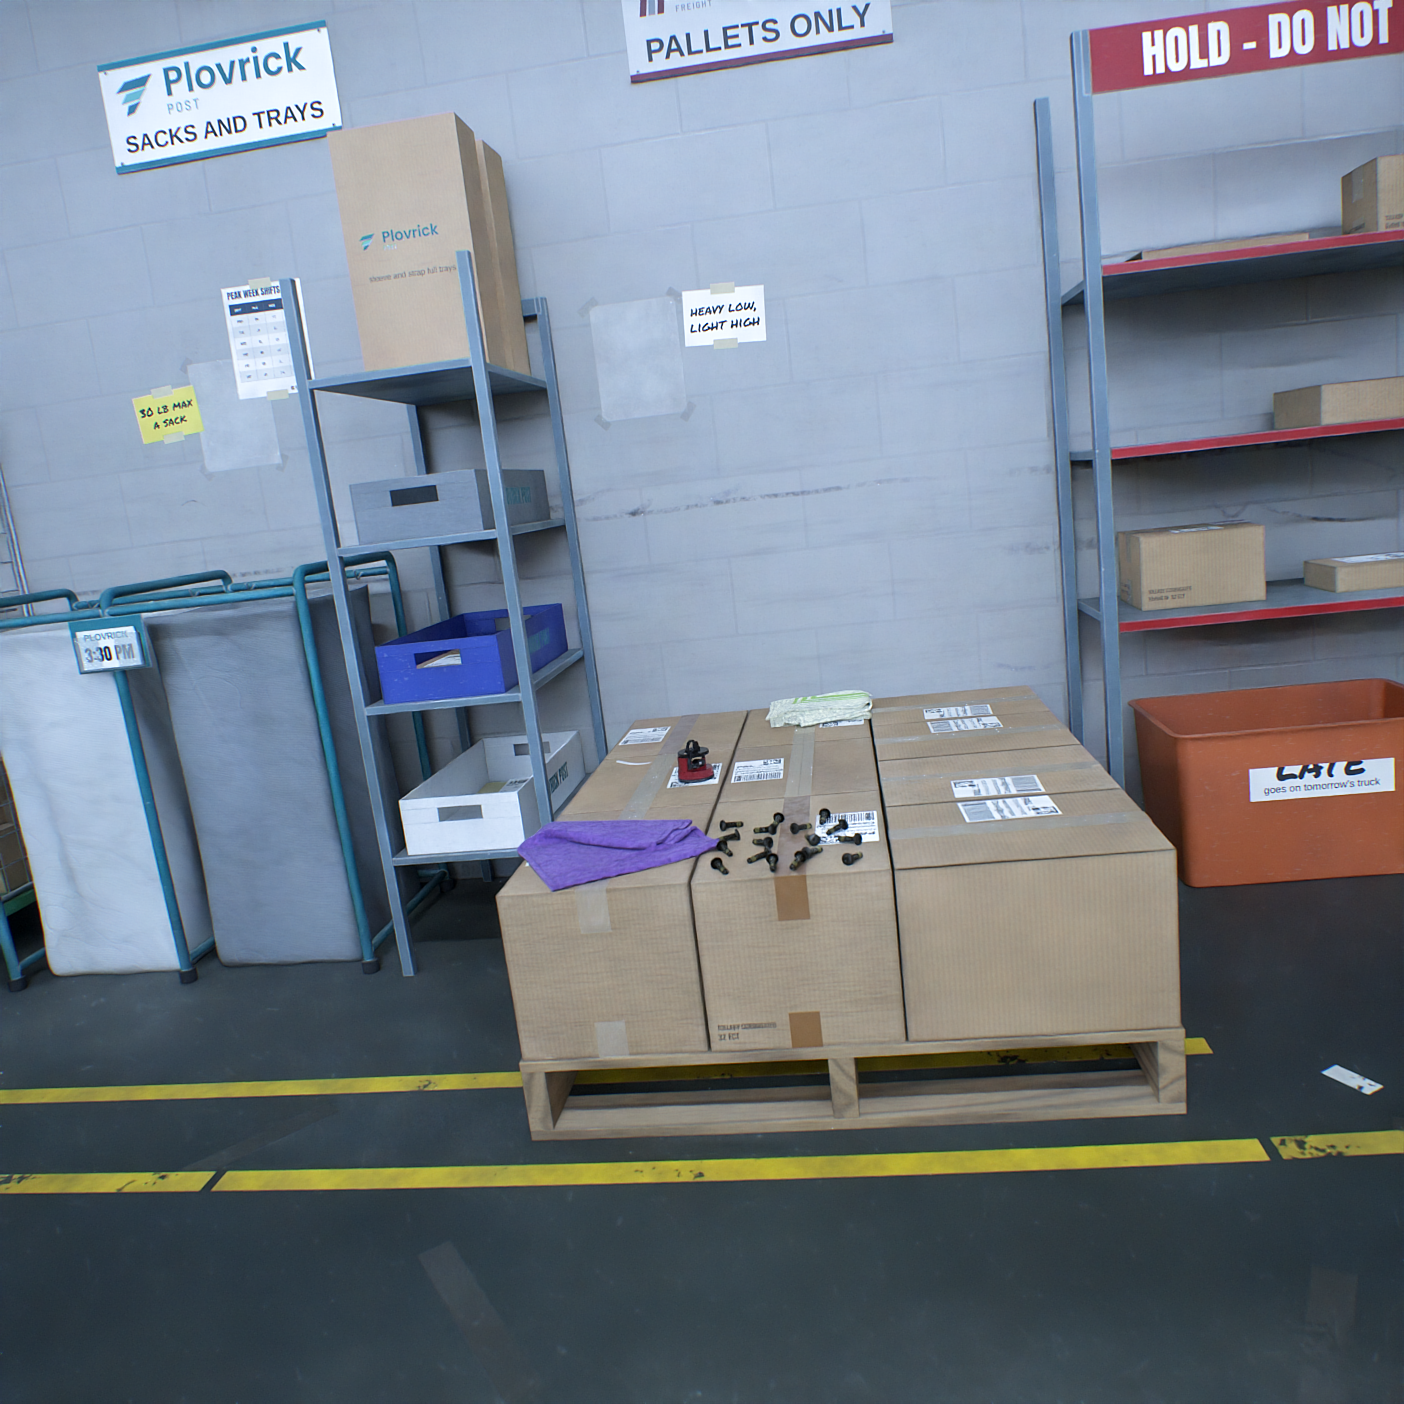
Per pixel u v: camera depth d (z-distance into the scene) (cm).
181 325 277.7
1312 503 257.0
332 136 226.4
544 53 254.8
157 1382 129.7
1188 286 241.5
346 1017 224.0
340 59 260.0
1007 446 262.0
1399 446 252.2
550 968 166.5
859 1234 142.6
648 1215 151.4
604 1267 141.9
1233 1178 144.3
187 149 267.5
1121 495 261.4
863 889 158.5
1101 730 273.6
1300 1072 166.1
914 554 269.7
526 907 164.9
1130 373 255.5
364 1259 148.5
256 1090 197.9
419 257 230.0
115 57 265.5
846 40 246.5
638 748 250.4
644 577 278.3
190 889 260.7
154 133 267.6
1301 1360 114.3
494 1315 135.4
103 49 265.4
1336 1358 113.9
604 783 223.1
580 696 286.7
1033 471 262.5
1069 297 241.7
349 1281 144.4
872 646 275.6
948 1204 146.4
